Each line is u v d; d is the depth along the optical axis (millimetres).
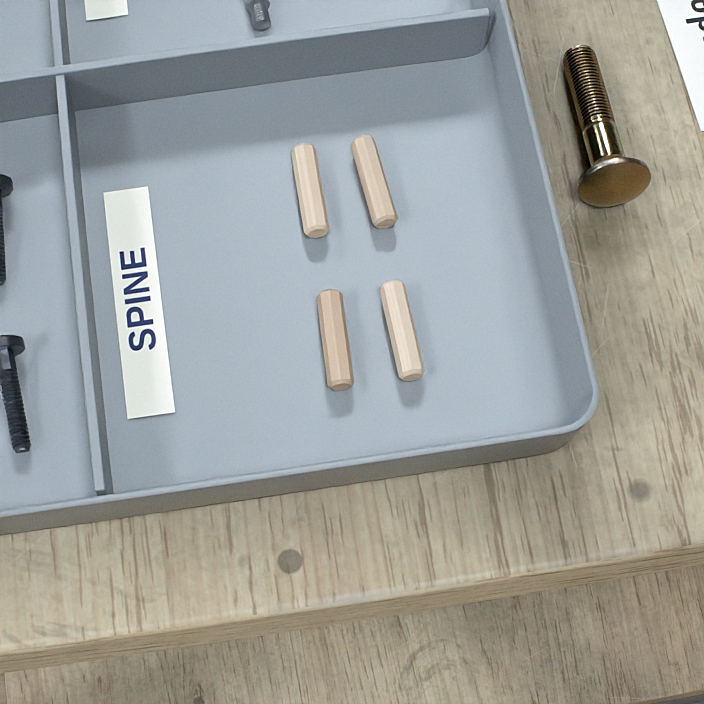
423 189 483
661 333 468
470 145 490
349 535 444
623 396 460
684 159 491
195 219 479
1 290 470
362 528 445
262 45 477
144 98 494
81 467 449
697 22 511
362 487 450
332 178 485
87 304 448
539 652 963
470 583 440
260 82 496
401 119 493
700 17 511
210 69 485
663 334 468
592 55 495
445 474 451
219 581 439
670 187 487
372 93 497
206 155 488
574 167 490
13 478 447
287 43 479
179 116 494
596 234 481
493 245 476
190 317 467
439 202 482
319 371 460
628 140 494
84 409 456
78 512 425
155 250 475
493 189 484
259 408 456
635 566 453
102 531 444
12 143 490
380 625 970
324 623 455
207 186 484
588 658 961
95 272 473
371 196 474
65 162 462
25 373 460
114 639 435
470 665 960
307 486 438
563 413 452
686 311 471
